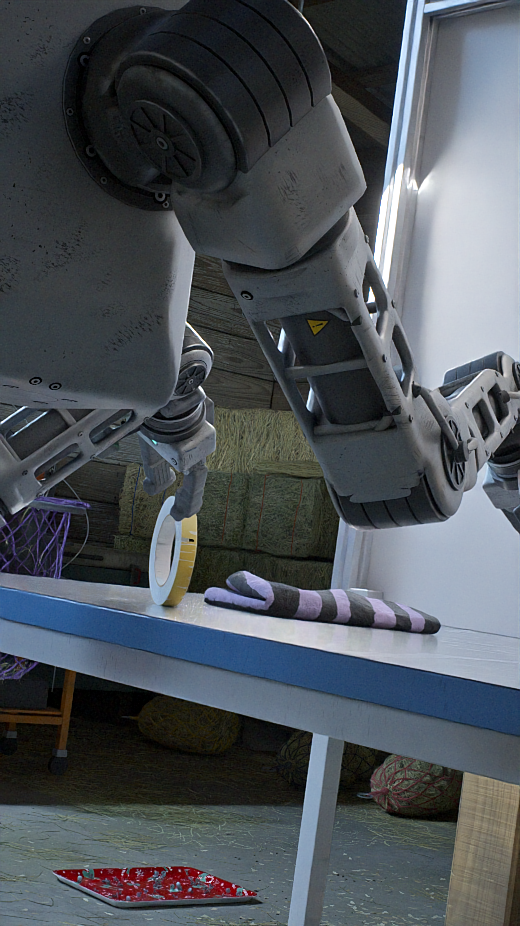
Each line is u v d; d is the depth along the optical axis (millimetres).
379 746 1238
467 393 1269
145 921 3564
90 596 1702
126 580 7044
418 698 1201
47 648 1601
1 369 975
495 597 2244
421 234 2454
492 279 2331
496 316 2315
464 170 2404
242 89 862
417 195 2473
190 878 4028
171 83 860
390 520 1112
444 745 1188
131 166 935
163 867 4084
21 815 4639
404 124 2459
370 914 3945
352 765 5945
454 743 1181
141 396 1033
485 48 2405
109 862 4148
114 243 968
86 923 3474
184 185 923
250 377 8554
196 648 1408
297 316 996
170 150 892
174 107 867
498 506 1486
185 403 1491
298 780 5847
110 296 967
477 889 2679
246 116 865
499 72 2376
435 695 1189
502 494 1472
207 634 1399
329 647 1336
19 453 1429
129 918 3572
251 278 959
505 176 2339
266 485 7114
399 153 2458
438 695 1186
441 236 2421
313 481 6882
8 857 4041
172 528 1758
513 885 2632
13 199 928
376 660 1241
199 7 884
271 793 5716
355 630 1745
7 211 926
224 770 6141
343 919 3850
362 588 2433
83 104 939
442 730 1192
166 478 1651
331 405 1054
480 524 2284
